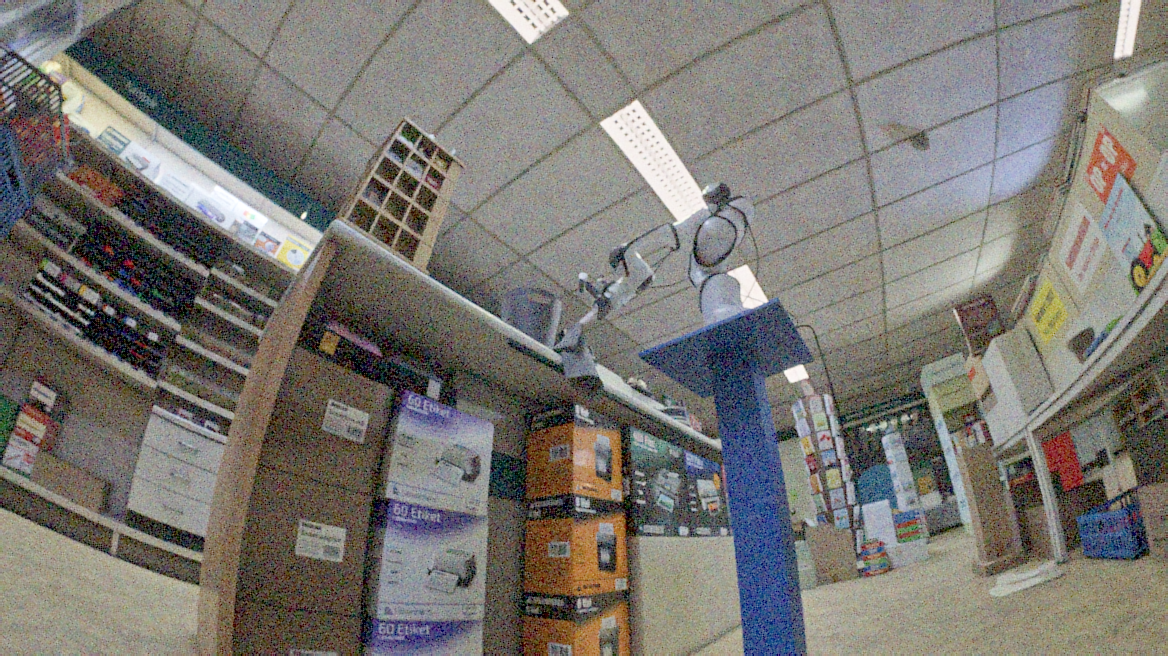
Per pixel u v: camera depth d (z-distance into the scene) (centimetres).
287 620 47.0
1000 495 129.4
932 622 88.4
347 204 96.5
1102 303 62.7
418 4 151.4
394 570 67.4
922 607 111.2
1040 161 207.2
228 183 193.8
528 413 144.5
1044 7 106.1
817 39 170.9
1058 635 35.1
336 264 80.5
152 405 129.7
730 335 83.8
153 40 107.4
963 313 153.6
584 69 192.5
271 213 222.9
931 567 195.0
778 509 68.0
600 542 116.8
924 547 243.5
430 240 101.2
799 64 185.1
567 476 119.3
